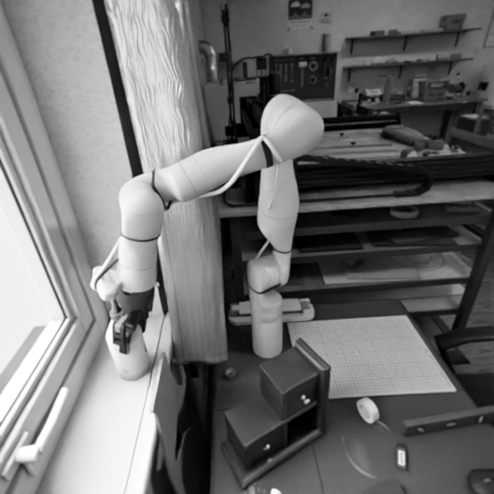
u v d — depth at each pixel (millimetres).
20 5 596
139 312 693
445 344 1166
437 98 4275
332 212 1534
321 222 1465
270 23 4239
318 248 1515
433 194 1288
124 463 617
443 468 746
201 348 900
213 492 726
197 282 805
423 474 737
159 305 941
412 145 1687
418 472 741
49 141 703
